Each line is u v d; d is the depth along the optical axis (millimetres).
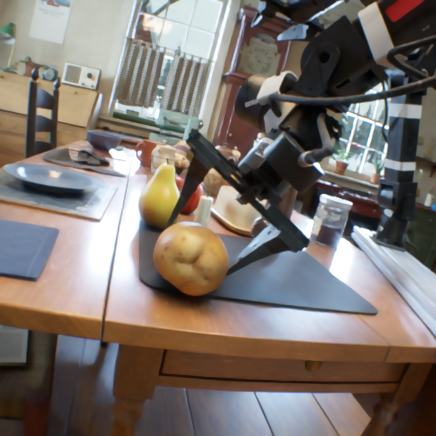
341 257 705
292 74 409
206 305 358
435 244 3778
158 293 357
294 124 369
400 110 703
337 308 428
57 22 2816
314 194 3680
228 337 312
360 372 506
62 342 1357
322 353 342
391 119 730
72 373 1204
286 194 596
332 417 1312
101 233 486
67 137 2590
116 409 442
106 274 366
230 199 738
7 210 471
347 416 1334
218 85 3244
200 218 525
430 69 665
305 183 293
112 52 2971
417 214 3618
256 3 3150
